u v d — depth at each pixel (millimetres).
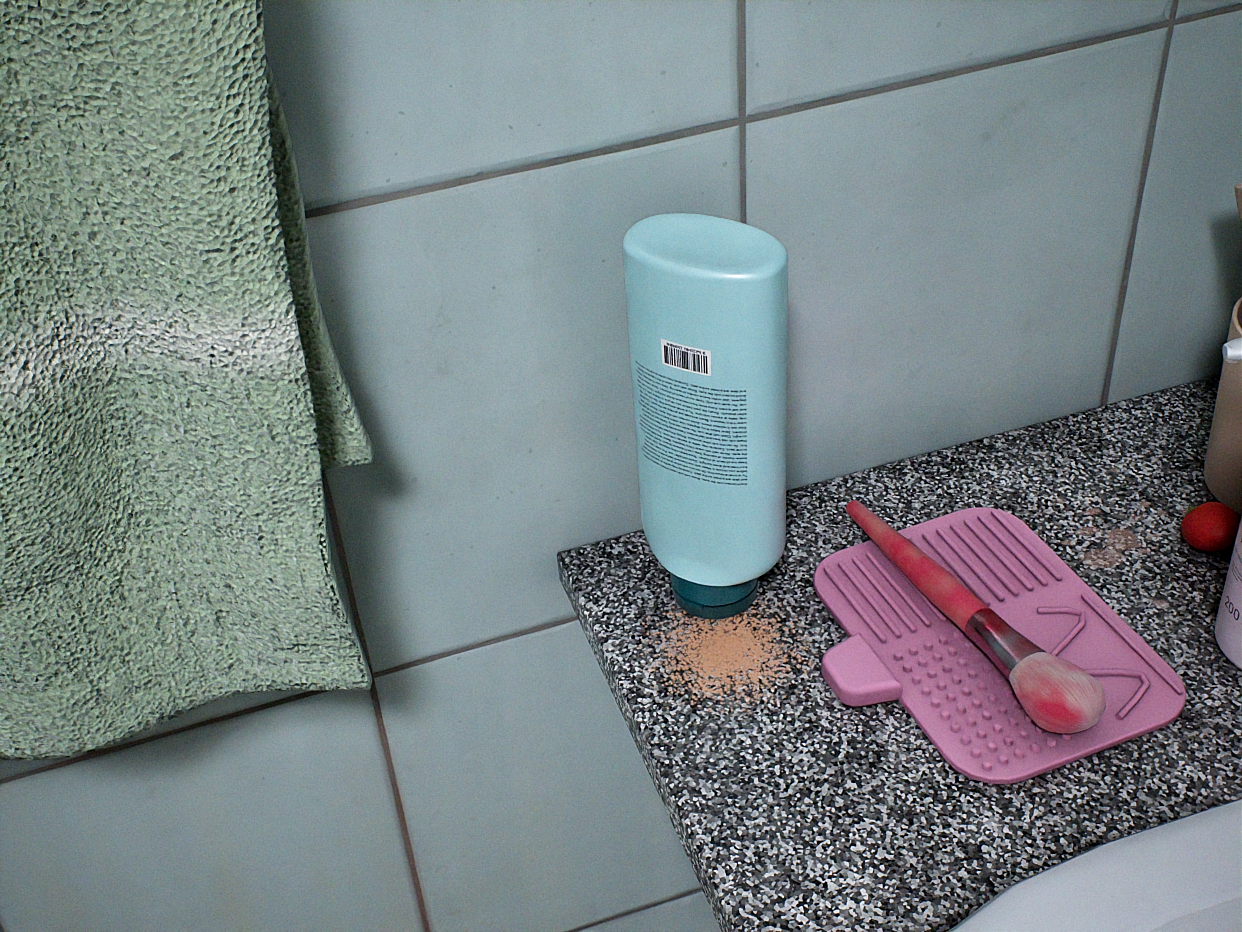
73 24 458
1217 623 664
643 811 882
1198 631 674
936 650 670
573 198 635
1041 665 627
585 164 628
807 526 746
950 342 747
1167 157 723
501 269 644
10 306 498
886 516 747
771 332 596
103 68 466
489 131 606
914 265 713
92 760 729
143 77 467
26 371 509
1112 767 619
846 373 738
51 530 548
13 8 455
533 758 827
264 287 515
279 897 826
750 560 666
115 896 786
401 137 596
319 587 592
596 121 618
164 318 519
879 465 781
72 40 461
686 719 654
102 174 488
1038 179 707
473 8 575
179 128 476
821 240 687
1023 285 741
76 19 457
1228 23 690
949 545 720
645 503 678
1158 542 720
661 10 600
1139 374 802
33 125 476
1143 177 726
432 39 577
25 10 455
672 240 603
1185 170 731
